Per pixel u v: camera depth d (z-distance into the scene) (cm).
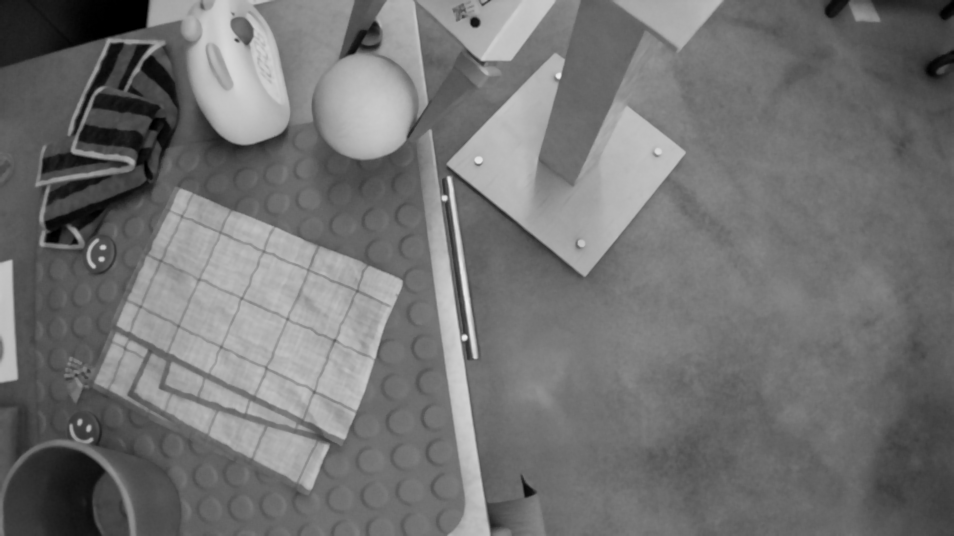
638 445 118.8
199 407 41.6
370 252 44.7
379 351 43.0
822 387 121.8
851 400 121.1
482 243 128.1
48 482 34.5
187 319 42.8
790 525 114.8
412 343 43.2
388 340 43.2
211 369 42.0
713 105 136.9
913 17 146.2
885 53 142.6
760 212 130.9
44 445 31.7
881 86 140.0
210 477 40.6
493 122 133.3
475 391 121.0
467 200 130.3
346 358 42.4
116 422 41.3
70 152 44.2
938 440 118.8
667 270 127.4
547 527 114.8
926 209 132.1
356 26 37.7
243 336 42.6
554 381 121.7
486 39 32.0
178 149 46.5
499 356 122.7
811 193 132.3
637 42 76.2
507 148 131.9
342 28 49.6
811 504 115.8
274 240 44.0
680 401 121.0
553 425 119.6
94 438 40.5
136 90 46.6
